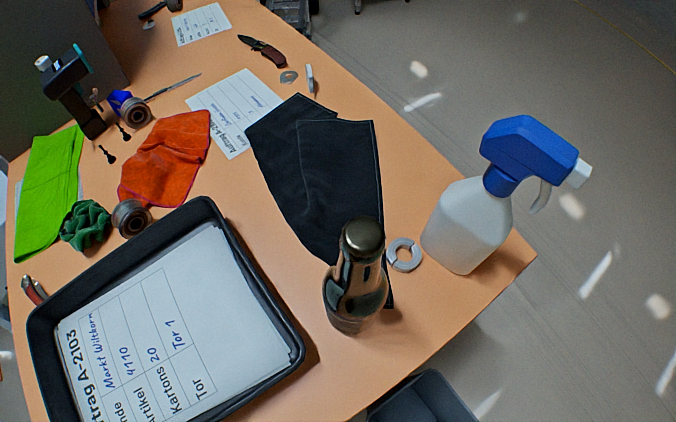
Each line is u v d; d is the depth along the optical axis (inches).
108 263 13.86
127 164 16.27
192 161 18.71
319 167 18.45
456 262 14.79
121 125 20.79
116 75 21.58
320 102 21.78
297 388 13.07
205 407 12.14
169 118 20.71
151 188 17.05
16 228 15.50
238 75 23.33
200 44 25.99
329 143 19.39
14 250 14.76
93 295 14.30
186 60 24.71
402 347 14.11
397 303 15.14
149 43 26.67
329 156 19.02
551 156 8.02
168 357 13.09
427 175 18.90
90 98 19.96
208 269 15.37
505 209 11.20
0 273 32.14
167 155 18.46
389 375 13.47
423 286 15.58
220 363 13.17
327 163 18.79
